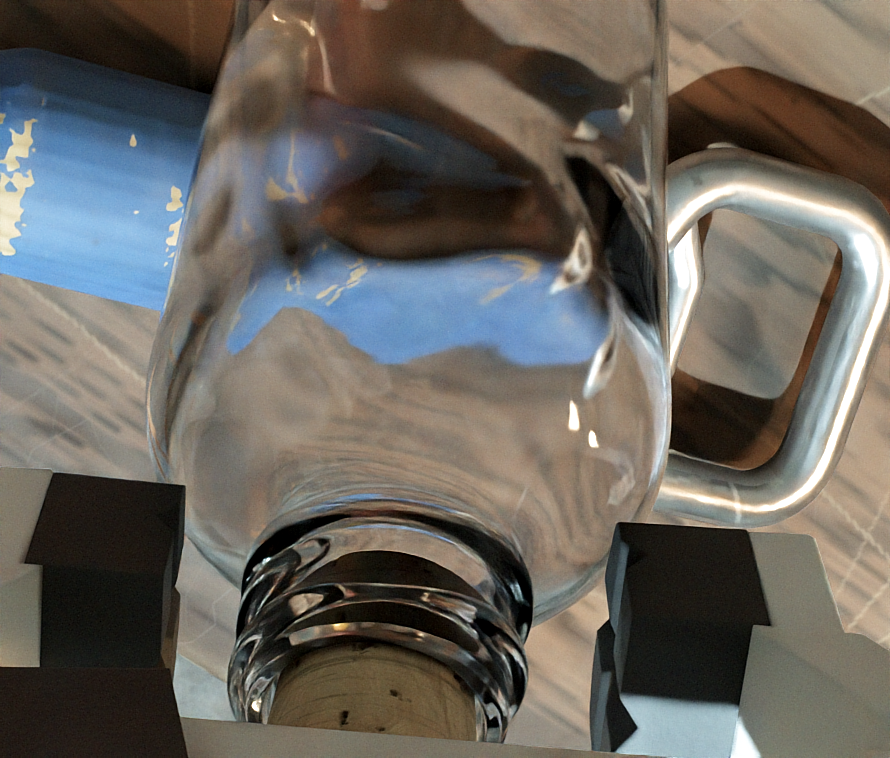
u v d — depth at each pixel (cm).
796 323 37.4
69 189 31.2
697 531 17.8
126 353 35.3
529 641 38.0
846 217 35.6
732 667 16.7
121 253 31.8
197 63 34.4
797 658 16.2
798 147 36.6
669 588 17.0
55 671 13.4
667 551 17.5
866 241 35.8
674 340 35.7
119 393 35.5
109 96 31.7
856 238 35.8
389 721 15.4
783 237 37.0
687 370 37.3
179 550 17.8
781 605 16.8
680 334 35.7
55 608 16.5
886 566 38.9
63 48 33.9
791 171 35.3
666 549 17.5
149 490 17.6
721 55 36.0
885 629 39.3
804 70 36.3
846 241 35.8
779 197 35.2
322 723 15.4
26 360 35.1
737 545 17.7
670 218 34.8
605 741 17.4
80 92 31.5
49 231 31.4
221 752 12.8
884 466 38.4
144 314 35.2
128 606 16.5
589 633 38.2
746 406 37.6
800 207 35.3
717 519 36.6
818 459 36.6
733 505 36.5
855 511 38.5
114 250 31.8
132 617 16.6
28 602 16.3
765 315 37.3
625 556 17.6
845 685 15.8
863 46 36.4
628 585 17.0
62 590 16.5
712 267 36.9
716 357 37.3
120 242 31.7
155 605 16.5
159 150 31.6
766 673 16.5
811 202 35.3
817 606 16.9
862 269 36.0
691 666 16.7
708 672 16.7
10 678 13.2
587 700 38.5
